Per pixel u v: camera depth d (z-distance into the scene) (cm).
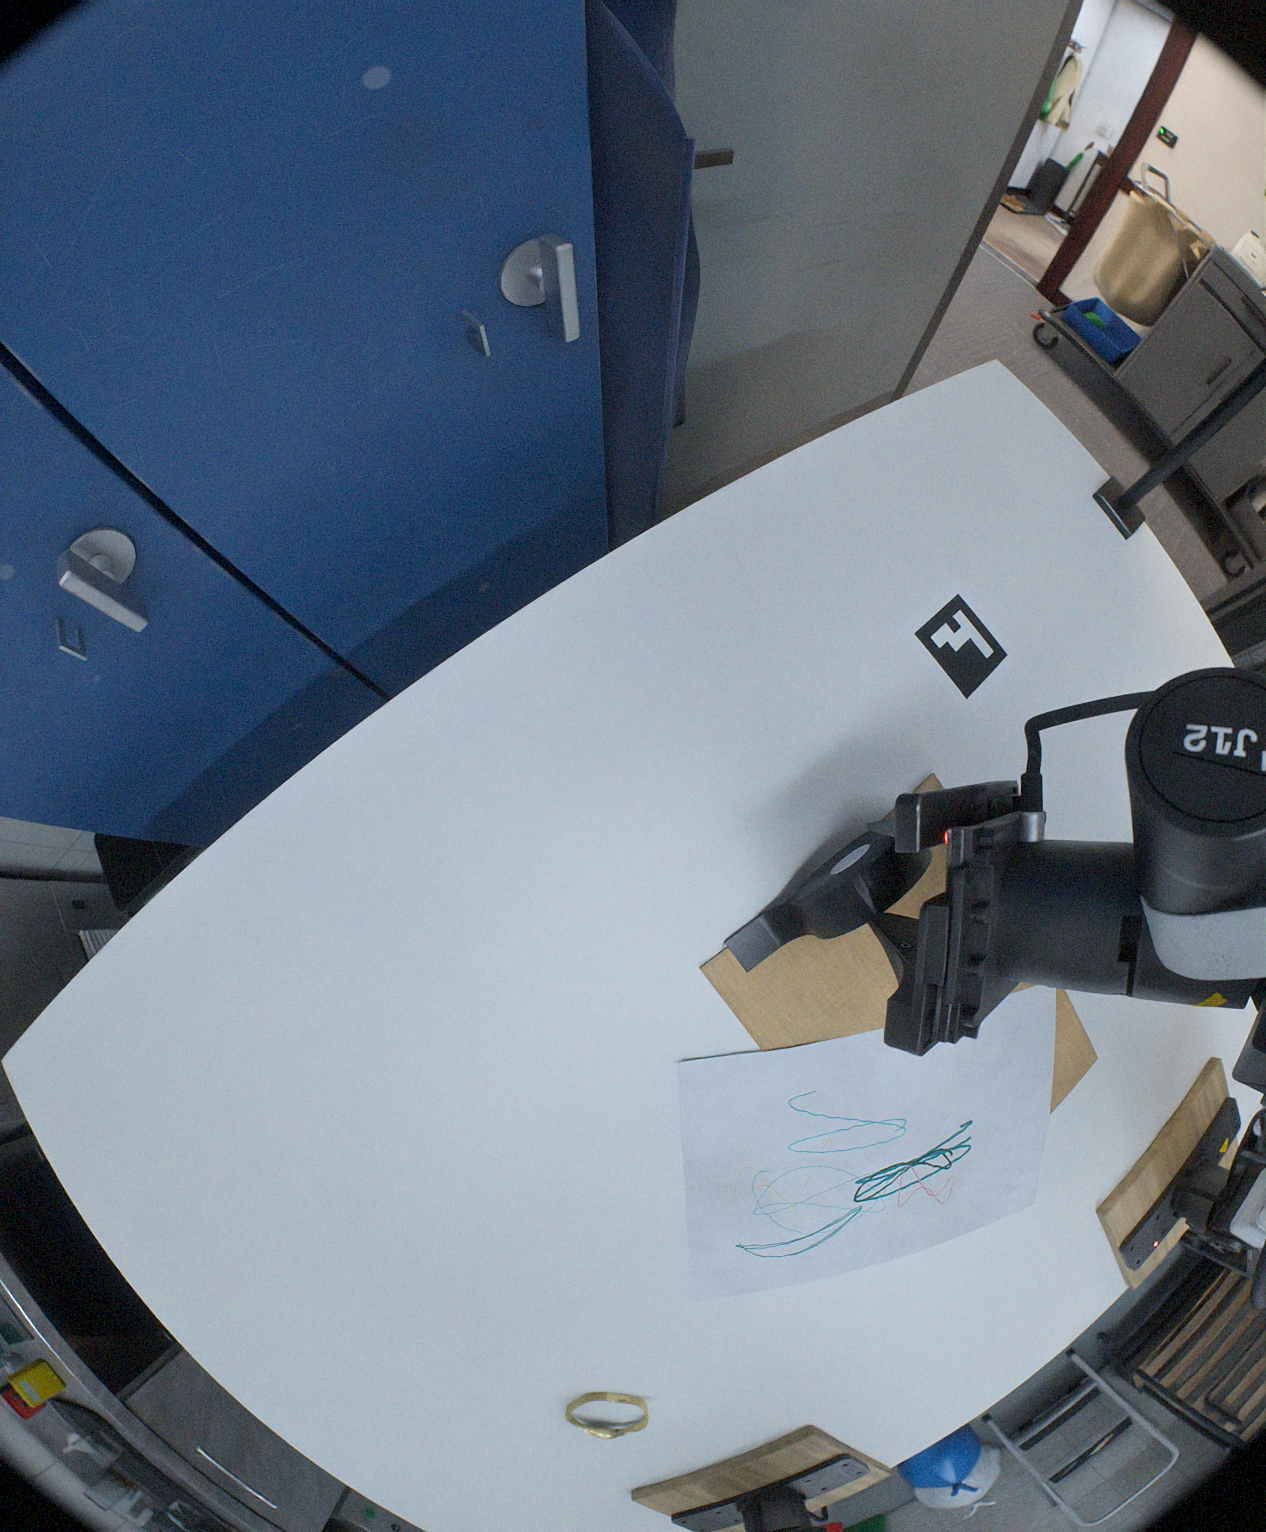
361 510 34.9
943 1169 30.8
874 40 22.0
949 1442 66.2
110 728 32.3
